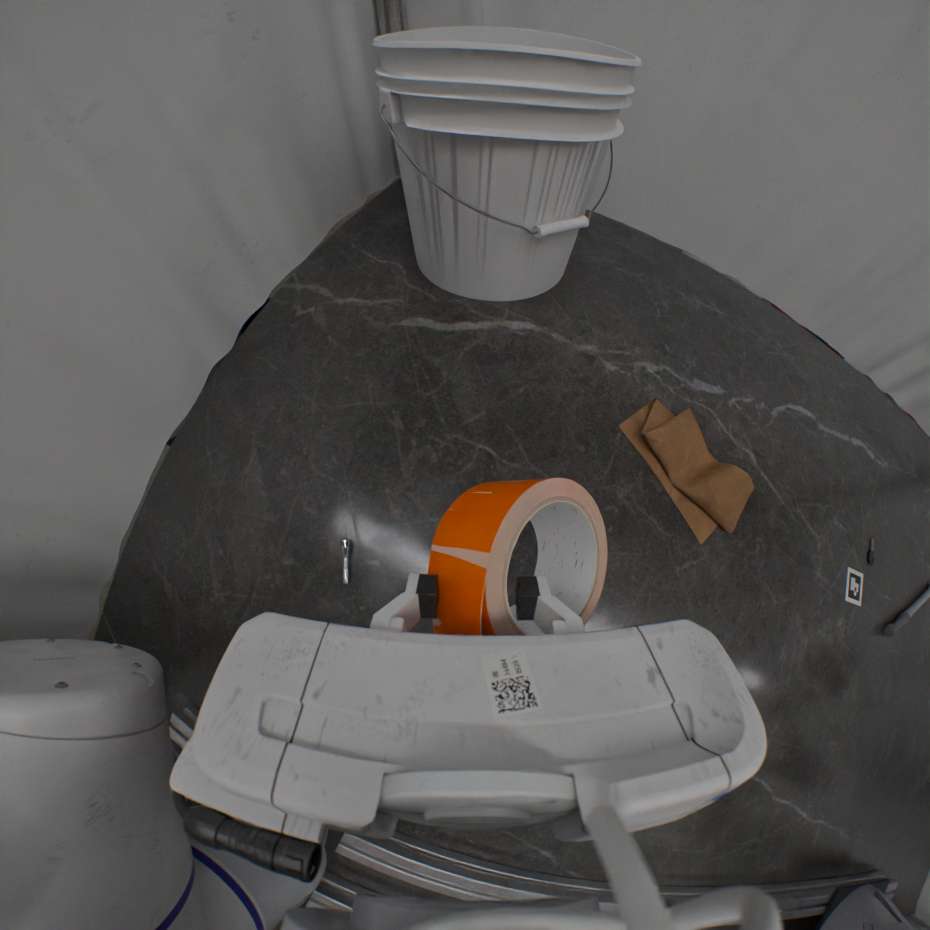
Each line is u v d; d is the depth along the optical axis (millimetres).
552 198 311
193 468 399
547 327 473
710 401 442
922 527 369
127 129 152
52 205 131
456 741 80
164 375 358
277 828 53
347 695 90
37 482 210
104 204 175
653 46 242
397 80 201
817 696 290
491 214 331
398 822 263
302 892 158
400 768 69
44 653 102
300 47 241
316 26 229
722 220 457
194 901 79
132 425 338
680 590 357
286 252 482
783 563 362
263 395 435
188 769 60
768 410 443
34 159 95
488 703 91
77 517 273
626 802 51
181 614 334
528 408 430
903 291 302
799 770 252
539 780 59
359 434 416
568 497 183
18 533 192
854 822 194
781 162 294
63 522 254
